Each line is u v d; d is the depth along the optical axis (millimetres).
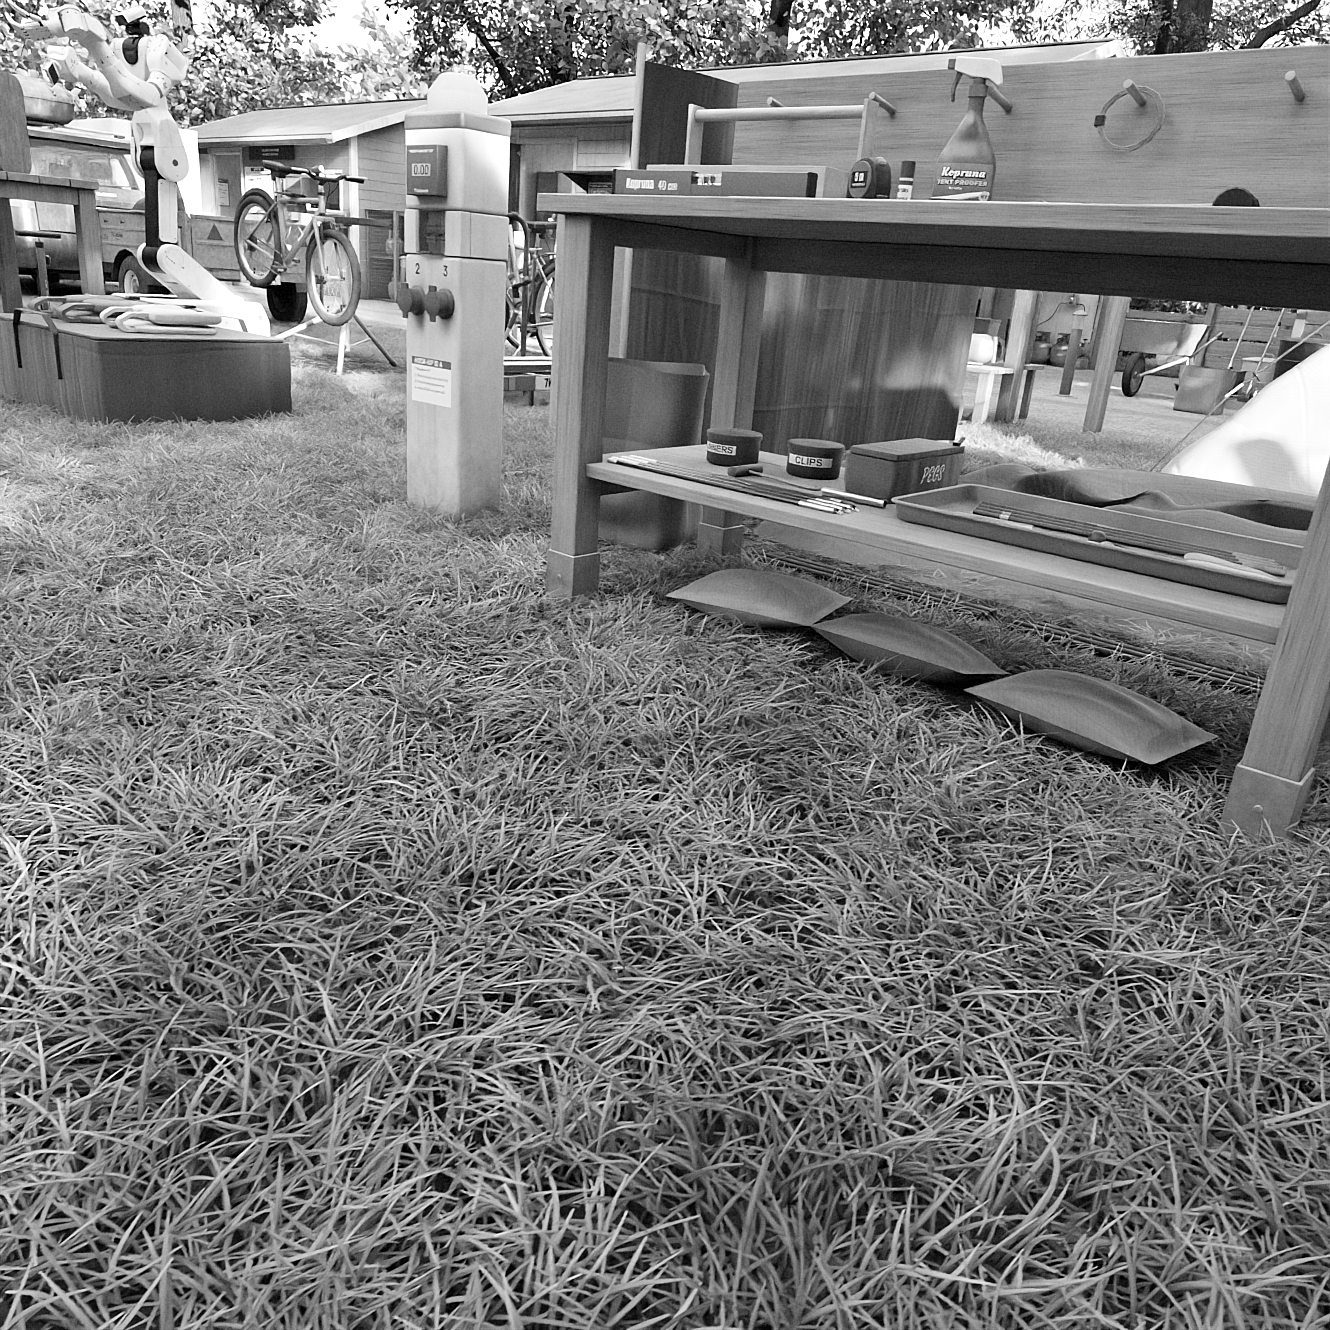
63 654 1669
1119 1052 978
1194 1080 975
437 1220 769
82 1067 867
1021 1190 823
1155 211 1314
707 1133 849
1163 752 1577
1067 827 1348
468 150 2473
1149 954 1094
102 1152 775
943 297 4268
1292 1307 722
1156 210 1313
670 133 2928
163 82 4579
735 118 2105
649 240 2086
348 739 1483
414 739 1506
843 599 2200
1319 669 1317
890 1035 983
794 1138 832
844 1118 844
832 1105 857
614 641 1973
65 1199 720
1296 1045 975
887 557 2783
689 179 1858
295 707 1501
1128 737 1581
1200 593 1490
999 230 1497
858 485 1974
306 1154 787
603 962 1066
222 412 4015
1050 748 1616
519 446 3887
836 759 1571
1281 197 1703
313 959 1006
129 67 4769
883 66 11287
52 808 1222
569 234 1981
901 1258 767
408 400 2783
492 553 2424
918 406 4412
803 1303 701
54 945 990
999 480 3902
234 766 1337
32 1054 861
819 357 3752
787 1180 800
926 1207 797
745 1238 753
